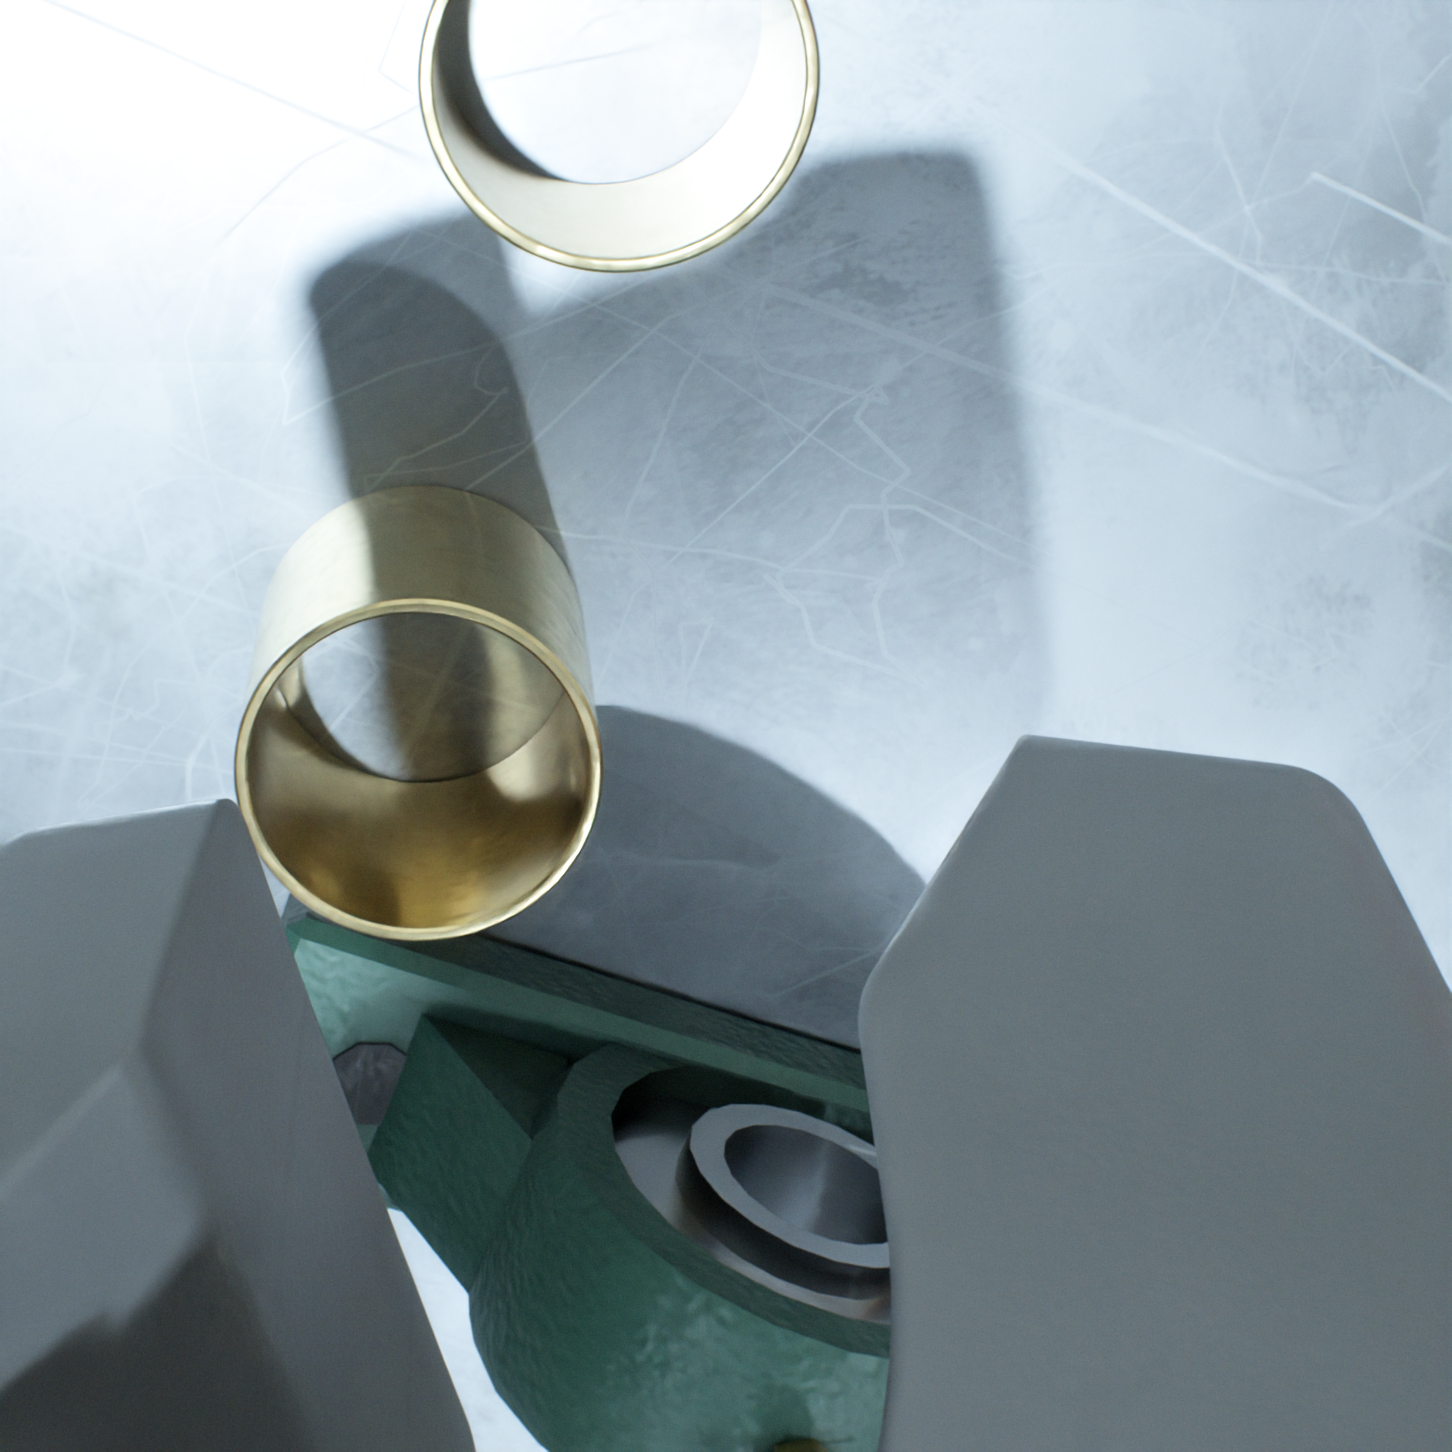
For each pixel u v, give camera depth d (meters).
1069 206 0.309
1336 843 0.113
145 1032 0.111
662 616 0.324
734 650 0.327
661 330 0.310
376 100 0.295
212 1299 0.116
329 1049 0.328
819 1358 0.285
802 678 0.330
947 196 0.307
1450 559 0.332
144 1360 0.111
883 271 0.310
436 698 0.326
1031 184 0.307
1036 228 0.309
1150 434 0.321
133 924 0.119
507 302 0.307
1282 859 0.112
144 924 0.119
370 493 0.314
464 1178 0.319
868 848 0.340
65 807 0.326
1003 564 0.326
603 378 0.312
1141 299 0.314
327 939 0.323
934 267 0.310
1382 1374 0.082
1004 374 0.316
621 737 0.330
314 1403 0.128
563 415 0.313
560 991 0.332
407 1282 0.156
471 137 0.289
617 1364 0.291
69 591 0.315
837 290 0.310
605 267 0.264
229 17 0.290
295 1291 0.129
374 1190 0.151
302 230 0.301
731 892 0.340
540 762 0.319
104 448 0.308
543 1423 0.298
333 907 0.290
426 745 0.328
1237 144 0.307
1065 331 0.315
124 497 0.311
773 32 0.284
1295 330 0.318
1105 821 0.116
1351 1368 0.082
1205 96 0.305
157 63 0.291
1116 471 0.323
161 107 0.293
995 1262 0.089
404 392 0.310
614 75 0.297
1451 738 0.342
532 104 0.298
